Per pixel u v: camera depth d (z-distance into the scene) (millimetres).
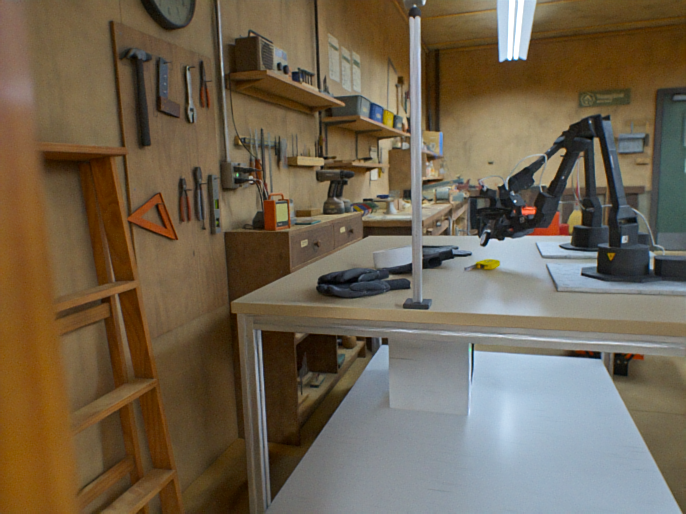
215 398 2094
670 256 1377
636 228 1406
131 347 1474
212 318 2063
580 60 6861
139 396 1504
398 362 1961
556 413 1909
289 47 2750
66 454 219
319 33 3186
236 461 2088
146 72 1642
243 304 1300
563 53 6908
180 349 1861
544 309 1142
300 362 2748
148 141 1611
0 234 180
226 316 2167
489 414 1918
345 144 3741
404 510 1384
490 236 1793
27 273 191
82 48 1409
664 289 1237
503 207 1867
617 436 1730
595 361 2414
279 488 1896
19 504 189
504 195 1855
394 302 1250
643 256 1354
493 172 7413
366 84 4275
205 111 1968
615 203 1394
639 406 2454
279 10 2622
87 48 1426
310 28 3039
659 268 1346
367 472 1568
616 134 6870
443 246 2103
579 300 1211
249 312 1299
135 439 1551
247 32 2303
